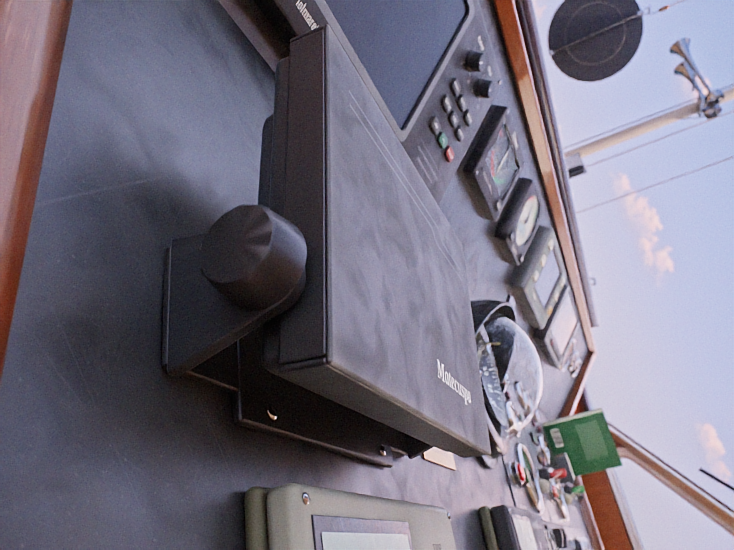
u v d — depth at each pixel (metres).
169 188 0.229
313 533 0.198
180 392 0.193
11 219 0.124
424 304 0.285
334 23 0.406
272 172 0.223
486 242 0.813
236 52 0.346
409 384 0.234
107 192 0.193
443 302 0.324
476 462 0.577
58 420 0.146
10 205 0.124
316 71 0.231
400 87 0.499
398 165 0.299
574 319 1.339
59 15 0.163
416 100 0.526
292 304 0.181
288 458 0.243
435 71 0.535
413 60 0.503
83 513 0.143
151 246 0.205
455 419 0.290
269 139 0.254
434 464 0.439
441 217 0.374
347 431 0.297
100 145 0.198
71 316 0.161
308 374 0.180
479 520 0.509
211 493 0.191
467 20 0.550
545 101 0.915
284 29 0.382
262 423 0.224
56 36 0.159
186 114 0.262
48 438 0.141
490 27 0.630
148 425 0.174
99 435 0.156
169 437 0.181
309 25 0.387
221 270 0.171
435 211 0.360
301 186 0.207
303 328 0.180
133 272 0.192
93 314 0.169
